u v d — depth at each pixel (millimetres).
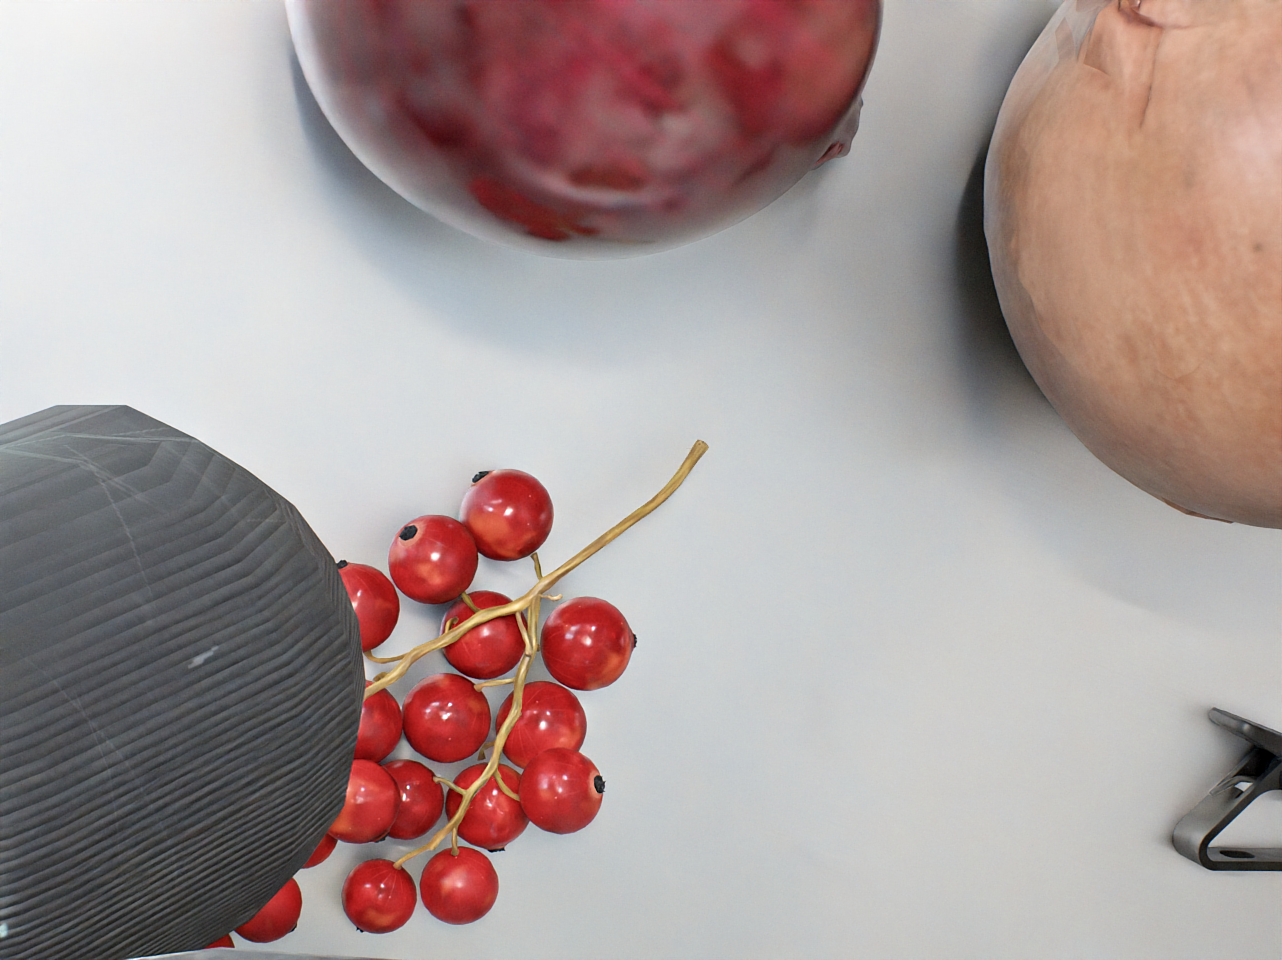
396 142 271
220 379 307
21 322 299
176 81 302
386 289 313
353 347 312
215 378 307
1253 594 358
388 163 276
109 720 109
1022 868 350
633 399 325
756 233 328
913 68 333
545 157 265
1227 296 281
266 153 306
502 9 257
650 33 259
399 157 273
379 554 316
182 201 303
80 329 301
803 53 268
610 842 329
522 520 311
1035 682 348
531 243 281
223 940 307
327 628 120
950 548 341
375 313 312
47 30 296
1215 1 287
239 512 119
